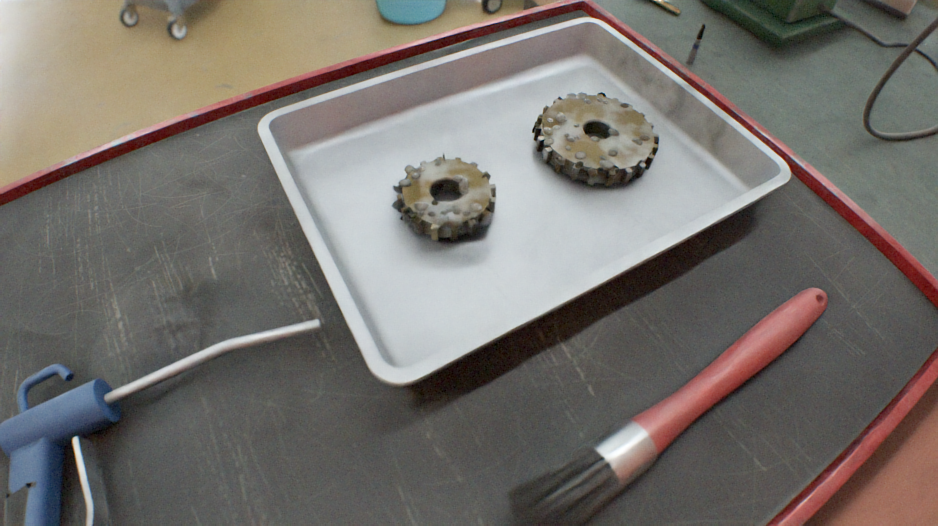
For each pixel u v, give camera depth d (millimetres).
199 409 251
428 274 301
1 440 210
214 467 234
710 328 285
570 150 345
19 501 195
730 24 593
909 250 385
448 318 284
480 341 239
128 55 1942
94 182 347
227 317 283
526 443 245
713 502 228
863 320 288
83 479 210
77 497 221
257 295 293
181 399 254
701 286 302
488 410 255
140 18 2130
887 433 236
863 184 430
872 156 455
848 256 318
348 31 2020
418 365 232
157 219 326
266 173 352
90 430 229
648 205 337
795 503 224
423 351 271
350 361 269
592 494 209
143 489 226
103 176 350
